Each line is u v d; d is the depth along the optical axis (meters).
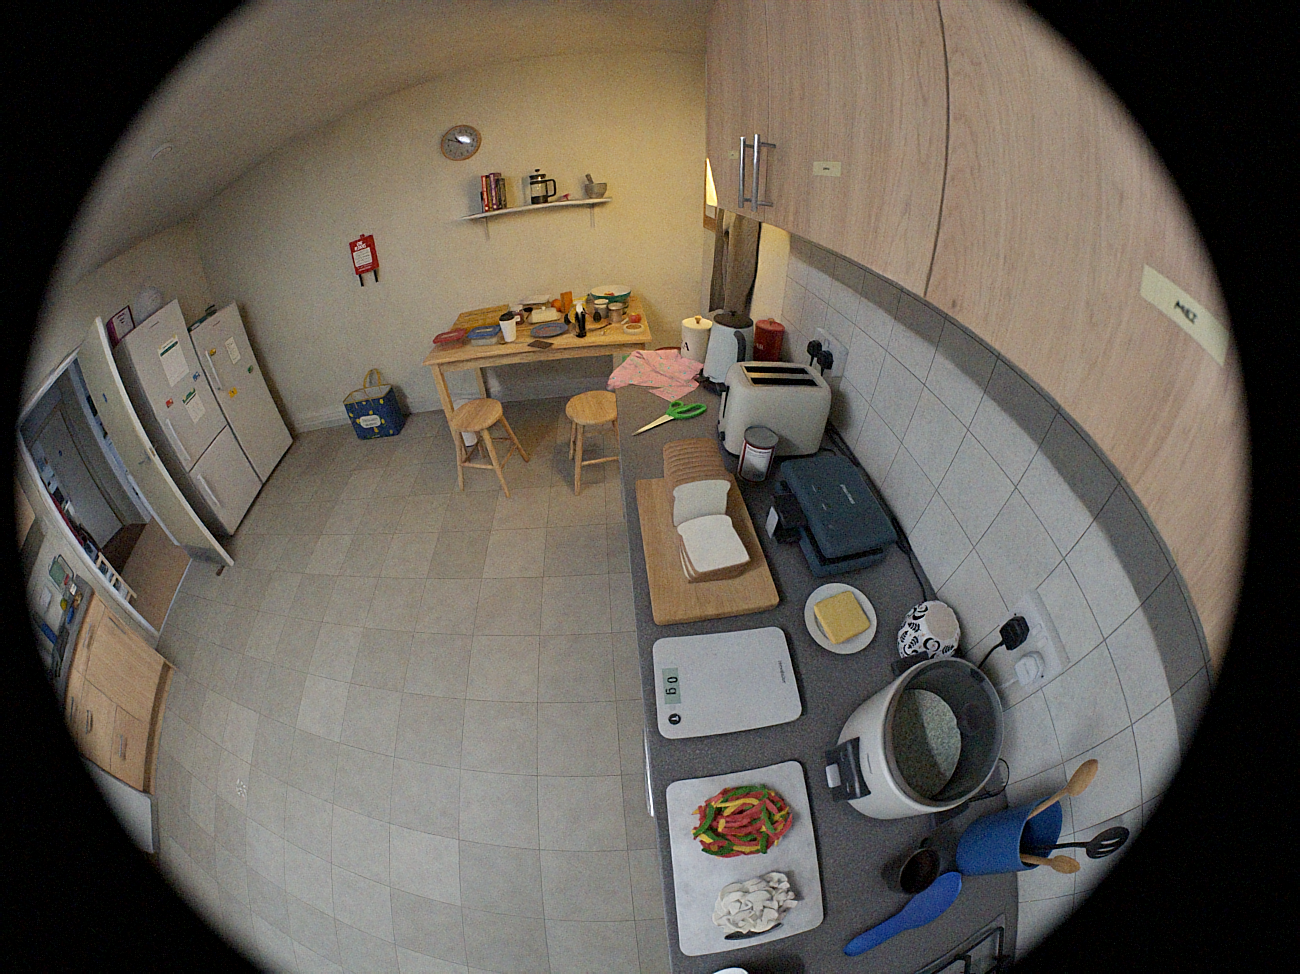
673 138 1.742
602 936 0.643
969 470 0.547
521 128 1.617
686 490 0.712
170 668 0.963
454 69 1.181
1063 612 0.305
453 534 1.968
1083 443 0.283
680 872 0.337
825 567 0.673
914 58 0.150
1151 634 0.120
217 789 0.635
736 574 0.680
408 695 1.313
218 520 1.730
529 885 0.790
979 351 0.481
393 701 1.281
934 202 0.247
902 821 0.337
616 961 0.555
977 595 0.514
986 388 0.481
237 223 1.424
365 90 1.008
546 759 1.175
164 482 1.129
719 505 0.747
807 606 0.638
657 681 0.557
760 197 0.663
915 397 0.689
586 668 1.459
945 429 0.607
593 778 1.127
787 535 0.736
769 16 0.325
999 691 0.408
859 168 0.342
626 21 0.899
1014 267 0.181
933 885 0.217
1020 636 0.353
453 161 1.689
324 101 0.883
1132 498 0.191
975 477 0.532
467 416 1.974
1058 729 0.243
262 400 2.207
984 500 0.509
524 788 1.083
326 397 2.660
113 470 1.336
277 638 1.393
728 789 0.421
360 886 0.614
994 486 0.483
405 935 0.496
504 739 1.223
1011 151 0.123
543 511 2.085
